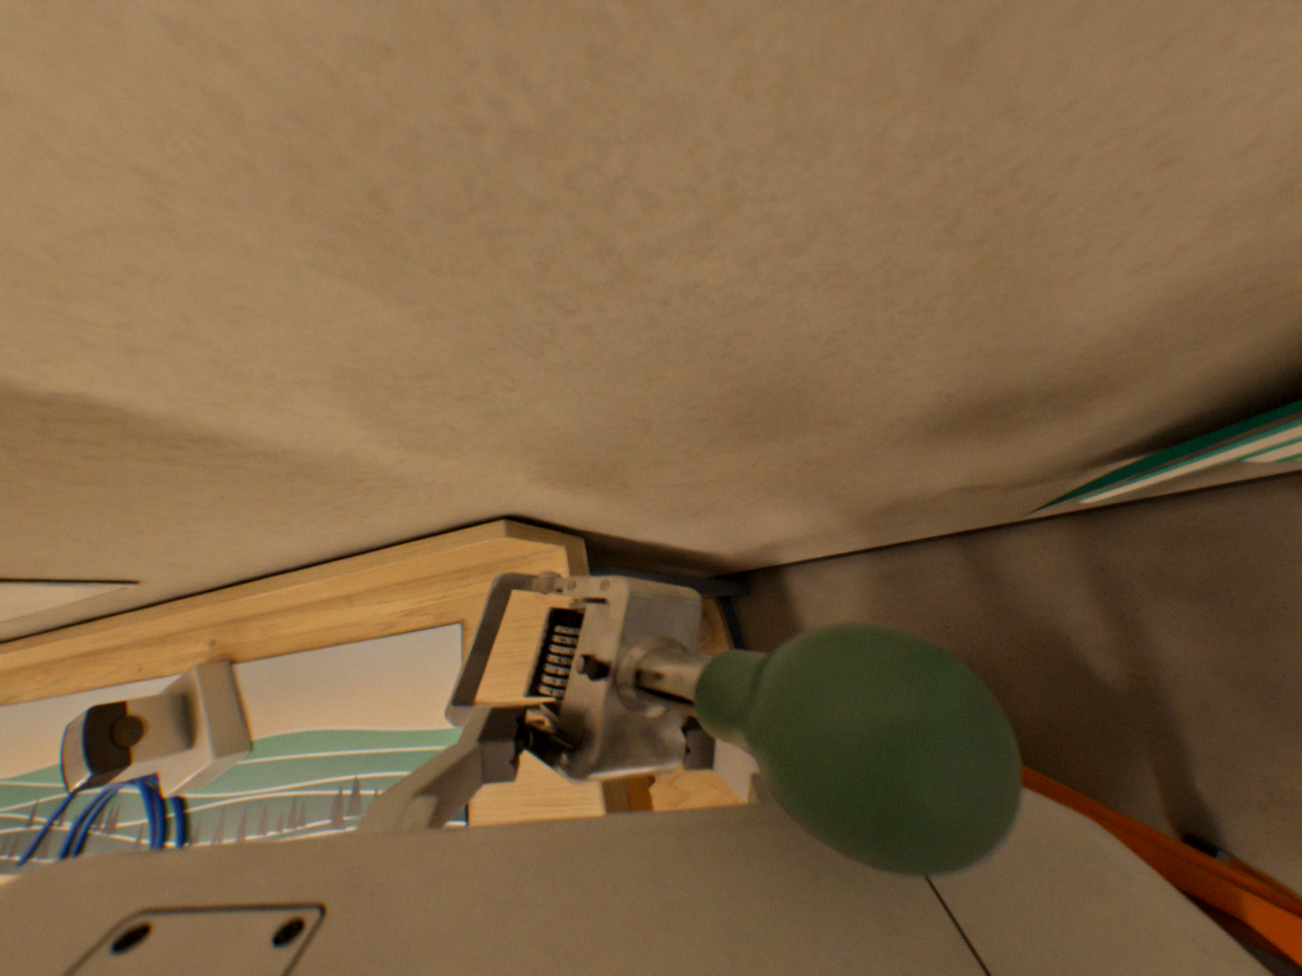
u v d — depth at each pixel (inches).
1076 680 34.04
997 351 7.17
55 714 18.85
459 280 4.15
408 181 3.22
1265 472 29.98
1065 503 29.38
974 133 3.54
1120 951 2.54
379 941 2.48
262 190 3.13
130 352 4.37
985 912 2.73
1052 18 2.86
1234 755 29.94
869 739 2.28
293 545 11.51
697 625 5.31
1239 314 7.23
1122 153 3.93
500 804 11.29
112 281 3.62
